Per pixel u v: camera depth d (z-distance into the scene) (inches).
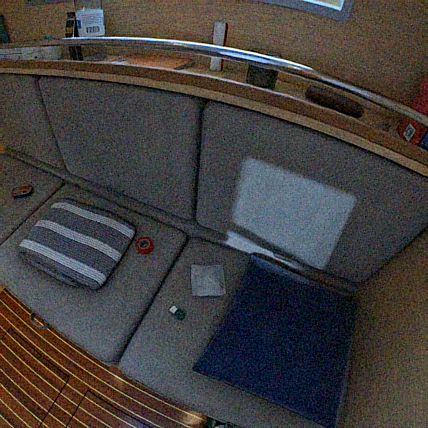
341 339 20.51
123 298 25.48
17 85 26.46
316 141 18.27
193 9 21.75
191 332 23.89
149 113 22.39
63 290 24.87
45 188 35.96
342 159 18.16
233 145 21.45
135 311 24.79
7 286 23.87
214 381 20.52
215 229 31.54
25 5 24.75
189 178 27.01
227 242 32.73
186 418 30.12
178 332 23.69
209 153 23.30
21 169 38.80
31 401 27.11
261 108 18.71
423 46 16.27
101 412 28.70
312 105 16.87
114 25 25.19
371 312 23.78
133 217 34.00
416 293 17.51
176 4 21.72
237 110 19.54
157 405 31.01
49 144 33.42
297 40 21.07
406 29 15.98
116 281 26.81
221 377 18.64
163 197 30.89
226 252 31.69
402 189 17.29
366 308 25.22
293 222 25.04
